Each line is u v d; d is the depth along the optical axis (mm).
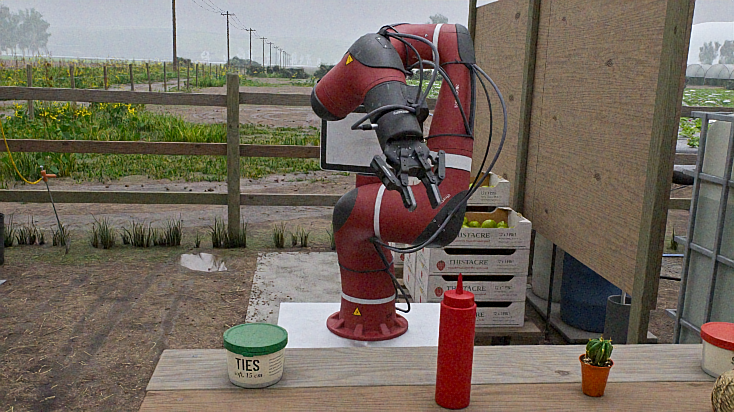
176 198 4942
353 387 1109
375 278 1661
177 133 11307
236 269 4435
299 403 1051
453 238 1535
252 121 15762
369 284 1660
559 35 3217
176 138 11107
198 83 36573
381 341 1651
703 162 2125
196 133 11042
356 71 1207
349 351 1249
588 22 2903
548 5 3362
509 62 3955
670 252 5260
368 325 1675
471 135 1523
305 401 1058
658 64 2344
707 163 2087
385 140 1143
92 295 3856
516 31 3839
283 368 1170
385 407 1048
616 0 2655
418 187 1540
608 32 2718
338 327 1695
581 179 2951
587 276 3438
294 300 3870
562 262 3854
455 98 1454
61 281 4079
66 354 3079
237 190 4910
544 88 3399
